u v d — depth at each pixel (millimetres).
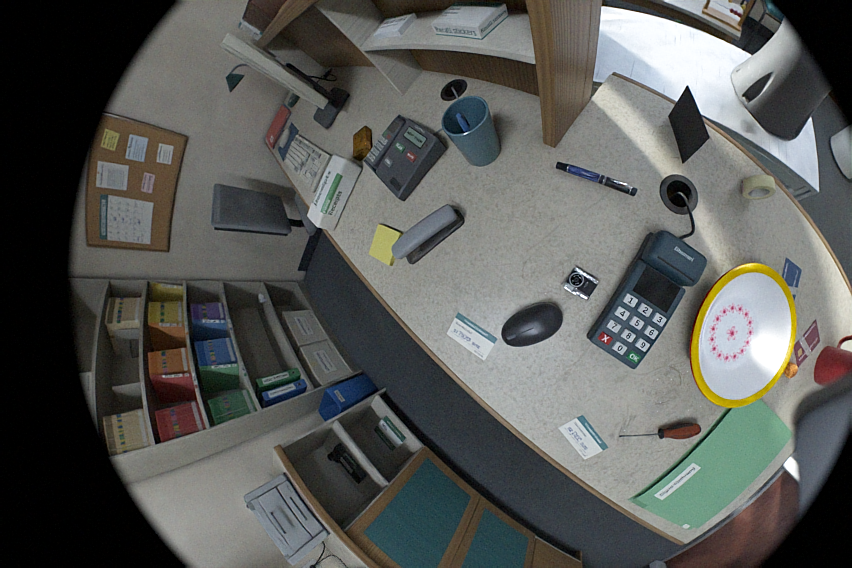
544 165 316
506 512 1018
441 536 682
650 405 249
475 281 359
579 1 105
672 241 205
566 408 299
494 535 788
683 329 237
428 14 217
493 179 348
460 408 1173
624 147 267
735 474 157
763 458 134
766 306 166
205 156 646
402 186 386
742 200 193
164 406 435
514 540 792
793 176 173
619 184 261
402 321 417
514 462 1042
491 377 346
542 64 164
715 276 218
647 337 232
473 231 361
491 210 350
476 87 362
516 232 334
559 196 308
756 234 185
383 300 437
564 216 306
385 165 406
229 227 663
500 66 291
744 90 181
